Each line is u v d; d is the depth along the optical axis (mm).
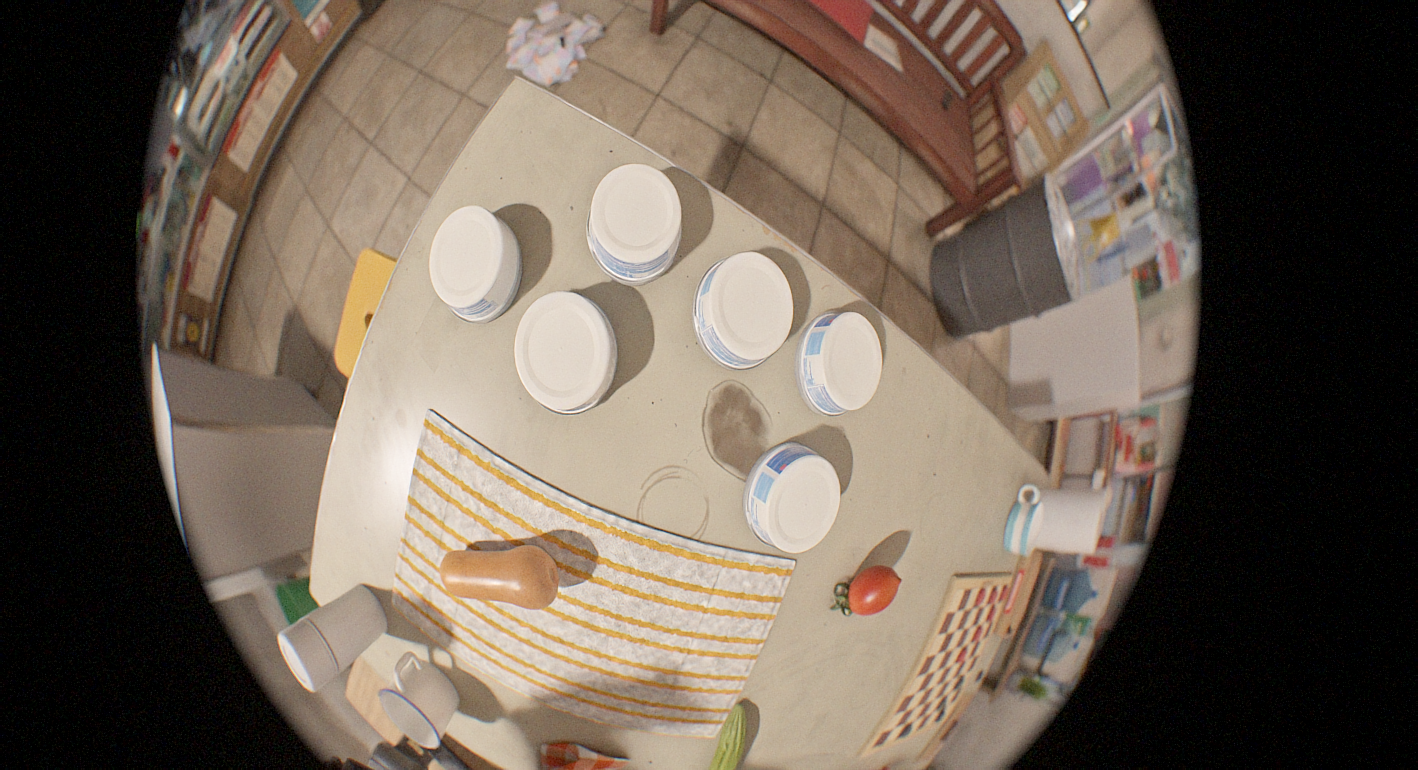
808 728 225
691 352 341
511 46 1249
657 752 206
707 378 337
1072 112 649
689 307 352
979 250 985
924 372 373
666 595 273
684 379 334
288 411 524
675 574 280
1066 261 601
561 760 181
